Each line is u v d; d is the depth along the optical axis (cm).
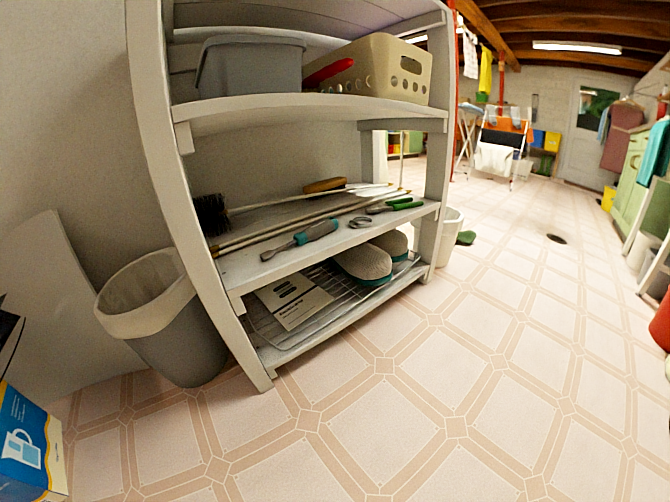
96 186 33.4
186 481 23.8
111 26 19.5
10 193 17.9
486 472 23.1
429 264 68.6
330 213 50.1
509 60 217.3
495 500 18.0
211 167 50.2
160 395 39.7
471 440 29.4
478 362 44.6
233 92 25.1
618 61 90.9
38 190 23.2
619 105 103.6
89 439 23.7
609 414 20.0
